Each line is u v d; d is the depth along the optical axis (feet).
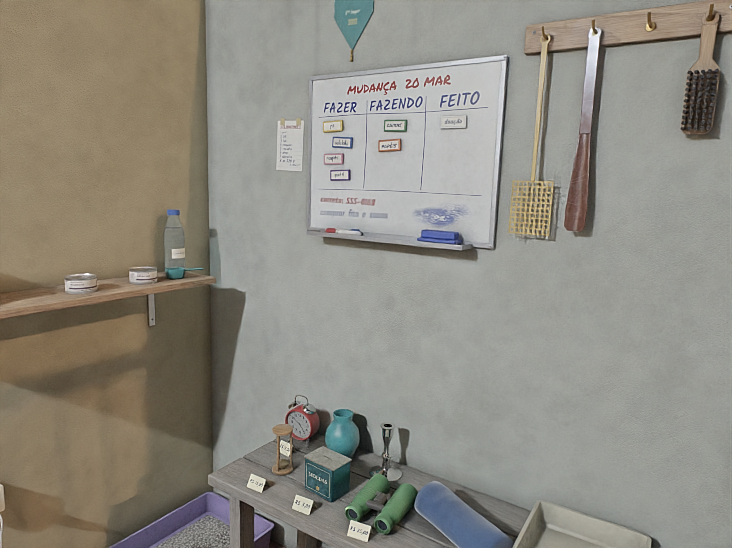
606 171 3.688
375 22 4.554
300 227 5.307
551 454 4.154
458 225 4.313
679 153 3.435
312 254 5.263
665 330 3.605
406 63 4.439
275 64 5.231
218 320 6.180
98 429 5.237
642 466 3.792
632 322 3.713
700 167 3.381
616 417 3.850
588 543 3.872
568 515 3.985
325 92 4.888
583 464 4.024
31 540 4.822
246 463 4.836
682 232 3.479
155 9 5.199
